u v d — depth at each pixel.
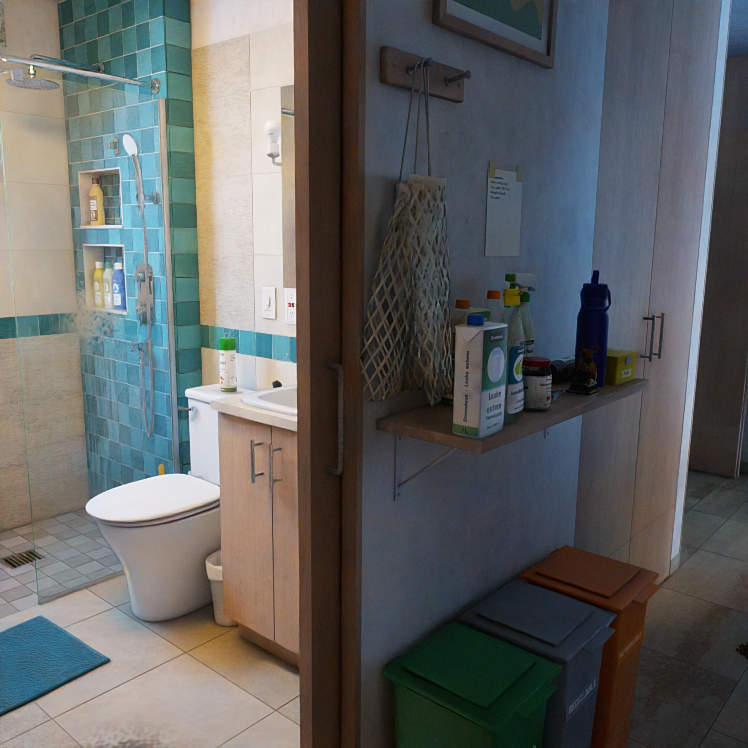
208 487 2.651
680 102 2.377
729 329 4.112
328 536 1.373
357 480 1.346
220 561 2.602
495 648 1.492
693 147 2.528
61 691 2.168
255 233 2.741
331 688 1.439
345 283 1.297
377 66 1.251
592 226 1.986
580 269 1.963
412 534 1.513
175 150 2.854
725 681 2.254
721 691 2.204
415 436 1.311
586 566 1.876
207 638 2.465
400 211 1.346
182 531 2.484
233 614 2.389
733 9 3.243
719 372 4.178
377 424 1.369
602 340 1.666
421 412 1.423
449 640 1.520
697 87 2.482
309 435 1.302
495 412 1.265
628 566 1.879
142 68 2.875
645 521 2.645
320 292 1.274
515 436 1.303
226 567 2.381
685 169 2.495
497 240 1.617
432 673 1.403
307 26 1.176
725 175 4.023
